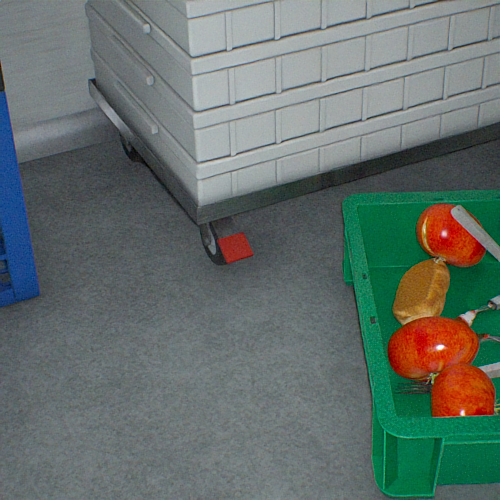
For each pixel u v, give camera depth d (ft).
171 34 4.194
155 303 4.561
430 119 4.771
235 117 4.290
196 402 4.054
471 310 4.365
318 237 4.930
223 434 3.912
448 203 4.544
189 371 4.199
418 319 3.997
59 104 5.630
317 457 3.805
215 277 4.700
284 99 4.351
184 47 4.102
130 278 4.712
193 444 3.875
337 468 3.760
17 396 4.110
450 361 3.890
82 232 5.019
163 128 4.604
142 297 4.597
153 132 4.646
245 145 4.389
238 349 4.299
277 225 5.021
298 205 5.157
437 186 5.262
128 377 4.181
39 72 5.489
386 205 4.543
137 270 4.760
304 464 3.780
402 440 3.543
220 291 4.616
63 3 5.359
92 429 3.952
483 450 3.582
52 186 5.365
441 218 4.311
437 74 4.653
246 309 4.509
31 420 4.000
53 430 3.954
